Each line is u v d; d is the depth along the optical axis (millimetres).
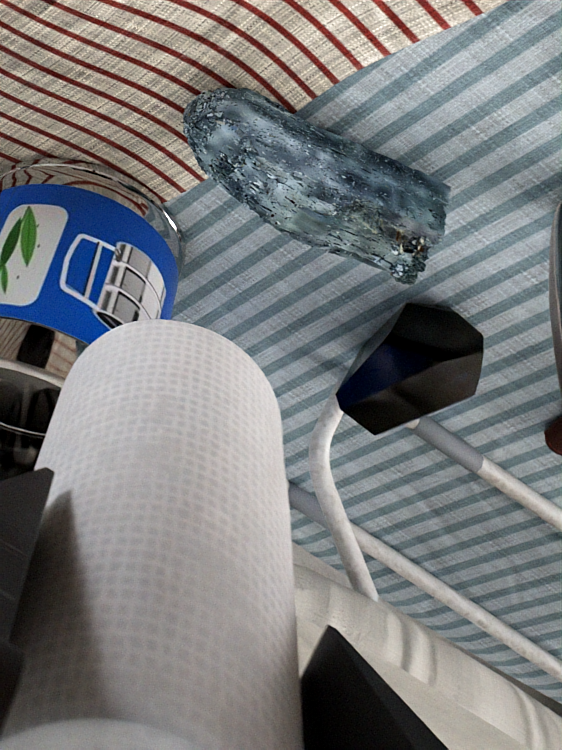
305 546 531
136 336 166
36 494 117
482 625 518
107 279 348
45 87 371
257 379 167
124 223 370
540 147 340
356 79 339
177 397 149
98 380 158
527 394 419
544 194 352
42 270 340
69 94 370
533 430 432
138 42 348
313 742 124
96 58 357
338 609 357
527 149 342
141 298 356
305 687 131
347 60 333
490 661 557
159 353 160
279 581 129
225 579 119
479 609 519
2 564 94
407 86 336
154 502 127
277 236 394
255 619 118
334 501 385
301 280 407
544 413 424
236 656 111
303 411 460
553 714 386
